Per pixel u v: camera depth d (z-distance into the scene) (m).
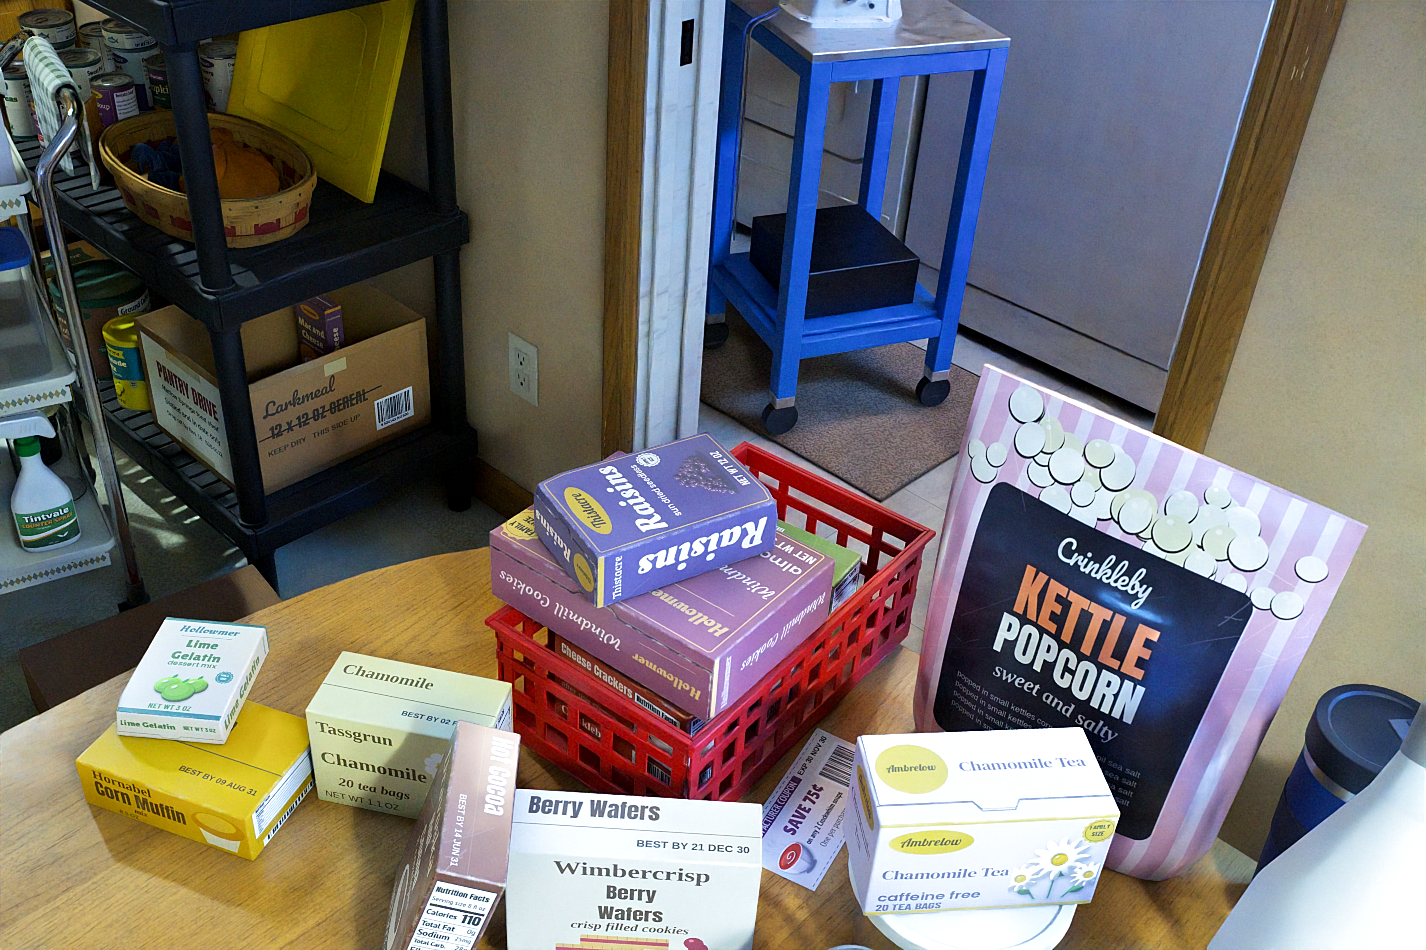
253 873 0.941
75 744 1.024
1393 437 1.346
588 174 2.022
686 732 0.967
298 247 2.100
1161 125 2.656
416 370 2.394
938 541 2.563
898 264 2.748
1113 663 0.914
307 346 2.491
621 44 1.852
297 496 2.279
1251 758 0.913
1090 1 2.659
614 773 1.028
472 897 0.777
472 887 0.772
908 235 3.180
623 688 0.995
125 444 2.418
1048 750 0.808
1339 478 1.400
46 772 1.001
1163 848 0.954
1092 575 0.911
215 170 1.889
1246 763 0.914
